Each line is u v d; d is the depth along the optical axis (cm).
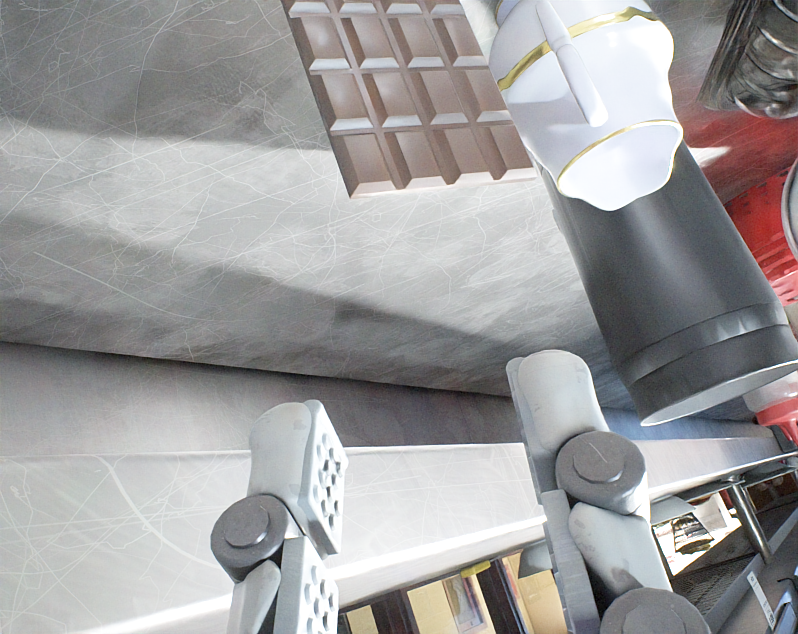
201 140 39.2
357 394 90.7
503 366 106.7
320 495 12.7
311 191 47.2
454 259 64.8
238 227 48.4
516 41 33.3
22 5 28.5
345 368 83.7
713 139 59.2
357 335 74.9
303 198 47.7
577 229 47.0
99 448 56.8
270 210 47.8
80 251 45.1
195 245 48.8
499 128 27.0
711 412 277.9
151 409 62.8
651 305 42.9
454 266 66.3
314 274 58.6
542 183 56.7
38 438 53.0
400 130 25.9
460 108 26.8
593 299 46.9
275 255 53.6
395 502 28.8
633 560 10.4
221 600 19.9
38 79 32.0
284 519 12.0
